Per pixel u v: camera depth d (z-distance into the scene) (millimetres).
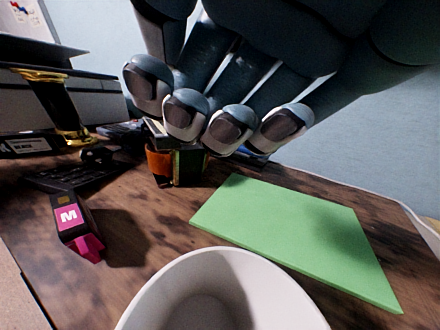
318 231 207
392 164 309
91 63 633
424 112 251
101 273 140
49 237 163
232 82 66
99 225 183
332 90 53
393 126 279
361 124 300
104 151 266
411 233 239
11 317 513
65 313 114
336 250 184
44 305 117
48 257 146
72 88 402
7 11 728
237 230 192
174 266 71
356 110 293
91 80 423
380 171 325
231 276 98
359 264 171
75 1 501
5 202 195
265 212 227
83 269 141
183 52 62
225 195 251
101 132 416
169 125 51
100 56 582
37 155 302
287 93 61
